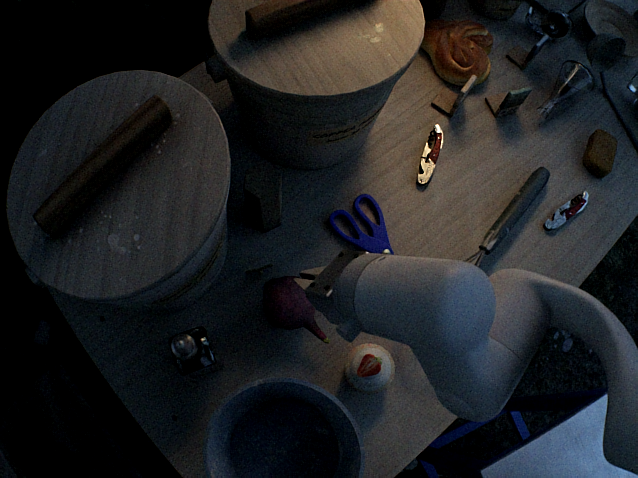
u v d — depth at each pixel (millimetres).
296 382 611
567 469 828
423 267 405
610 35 862
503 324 428
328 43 572
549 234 826
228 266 725
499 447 1450
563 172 868
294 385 616
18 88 725
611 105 940
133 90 515
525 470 818
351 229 772
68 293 440
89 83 509
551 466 826
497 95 883
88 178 442
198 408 658
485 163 845
